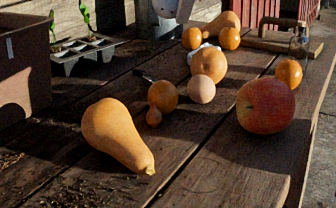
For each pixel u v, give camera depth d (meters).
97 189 0.390
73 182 0.402
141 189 0.388
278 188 0.379
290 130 0.488
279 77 0.589
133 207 0.362
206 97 0.545
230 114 0.538
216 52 0.603
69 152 0.458
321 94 0.590
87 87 0.649
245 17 1.973
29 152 0.460
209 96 0.546
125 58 0.787
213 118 0.527
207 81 0.545
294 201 1.024
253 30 0.966
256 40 0.822
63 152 0.459
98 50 0.713
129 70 0.726
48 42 0.539
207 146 0.461
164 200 0.371
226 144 0.463
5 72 0.484
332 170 1.783
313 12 4.330
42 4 0.765
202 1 1.587
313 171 1.787
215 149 0.454
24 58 0.507
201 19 1.613
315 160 1.872
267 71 0.690
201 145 0.472
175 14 0.397
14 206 0.364
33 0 0.742
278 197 0.366
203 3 1.600
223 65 0.602
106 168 0.425
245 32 0.952
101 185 0.396
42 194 0.383
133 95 0.610
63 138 0.488
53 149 0.466
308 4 3.897
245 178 0.398
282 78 0.583
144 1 0.870
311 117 0.518
